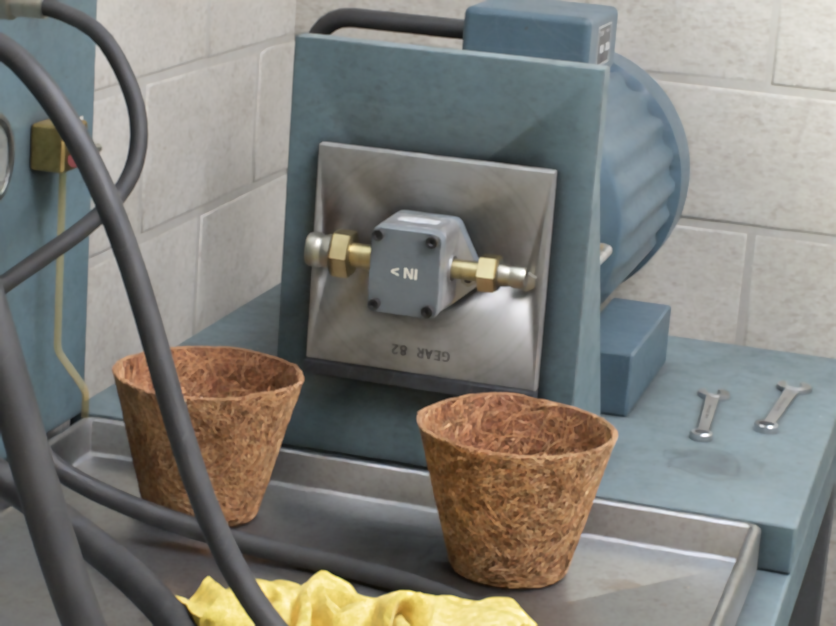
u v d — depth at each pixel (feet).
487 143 7.392
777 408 8.715
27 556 6.992
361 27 8.950
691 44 9.731
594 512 7.519
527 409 7.352
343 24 8.957
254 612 5.778
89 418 8.002
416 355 7.580
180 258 9.217
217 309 9.739
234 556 5.769
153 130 8.726
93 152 5.762
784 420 8.629
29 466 5.194
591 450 6.843
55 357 7.752
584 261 7.386
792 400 8.886
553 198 7.334
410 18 8.870
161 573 6.931
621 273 8.574
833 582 10.096
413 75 7.413
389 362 7.616
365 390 7.724
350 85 7.486
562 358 7.486
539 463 6.760
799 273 9.821
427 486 7.678
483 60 7.331
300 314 7.731
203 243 9.454
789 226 9.784
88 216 6.290
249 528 7.390
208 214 9.466
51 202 7.540
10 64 5.796
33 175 7.370
